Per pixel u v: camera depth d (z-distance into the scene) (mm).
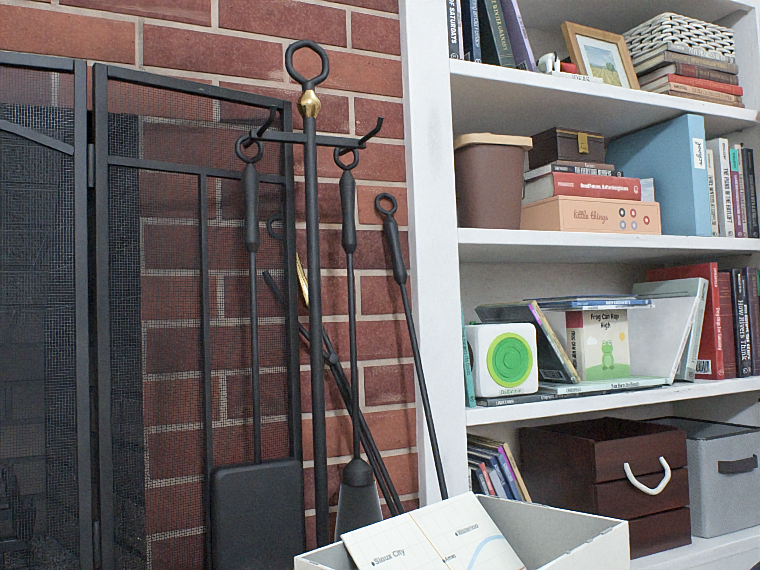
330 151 969
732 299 1337
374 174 997
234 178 851
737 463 1282
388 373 982
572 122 1340
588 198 1162
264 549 780
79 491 707
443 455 989
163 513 764
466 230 1039
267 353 864
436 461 879
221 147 844
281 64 946
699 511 1279
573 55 1287
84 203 730
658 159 1346
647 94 1236
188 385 859
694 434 1509
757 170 1400
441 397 995
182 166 804
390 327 990
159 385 843
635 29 1377
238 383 886
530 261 1407
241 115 915
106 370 730
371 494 835
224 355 881
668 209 1325
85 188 731
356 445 843
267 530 783
